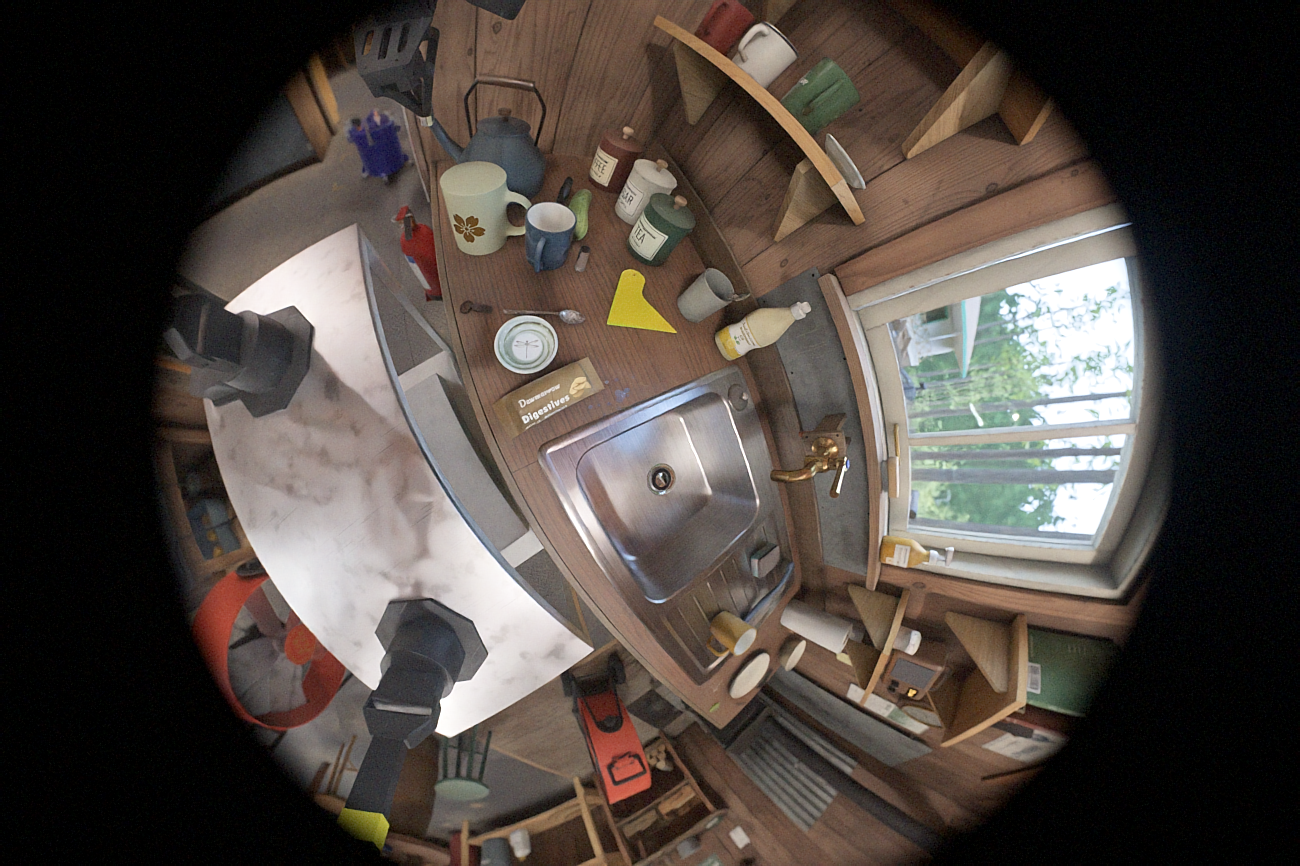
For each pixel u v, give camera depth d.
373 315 0.208
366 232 0.517
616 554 0.351
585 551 0.329
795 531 0.629
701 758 0.977
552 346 0.312
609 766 0.423
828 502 0.511
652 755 0.980
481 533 0.309
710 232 0.444
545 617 0.316
